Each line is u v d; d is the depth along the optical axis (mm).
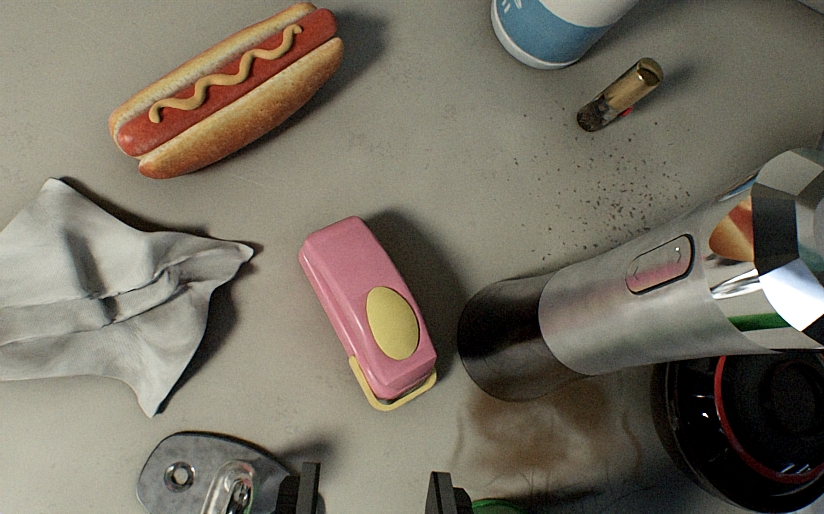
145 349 378
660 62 556
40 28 416
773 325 225
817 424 403
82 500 361
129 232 384
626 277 290
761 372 405
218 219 419
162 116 374
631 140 528
